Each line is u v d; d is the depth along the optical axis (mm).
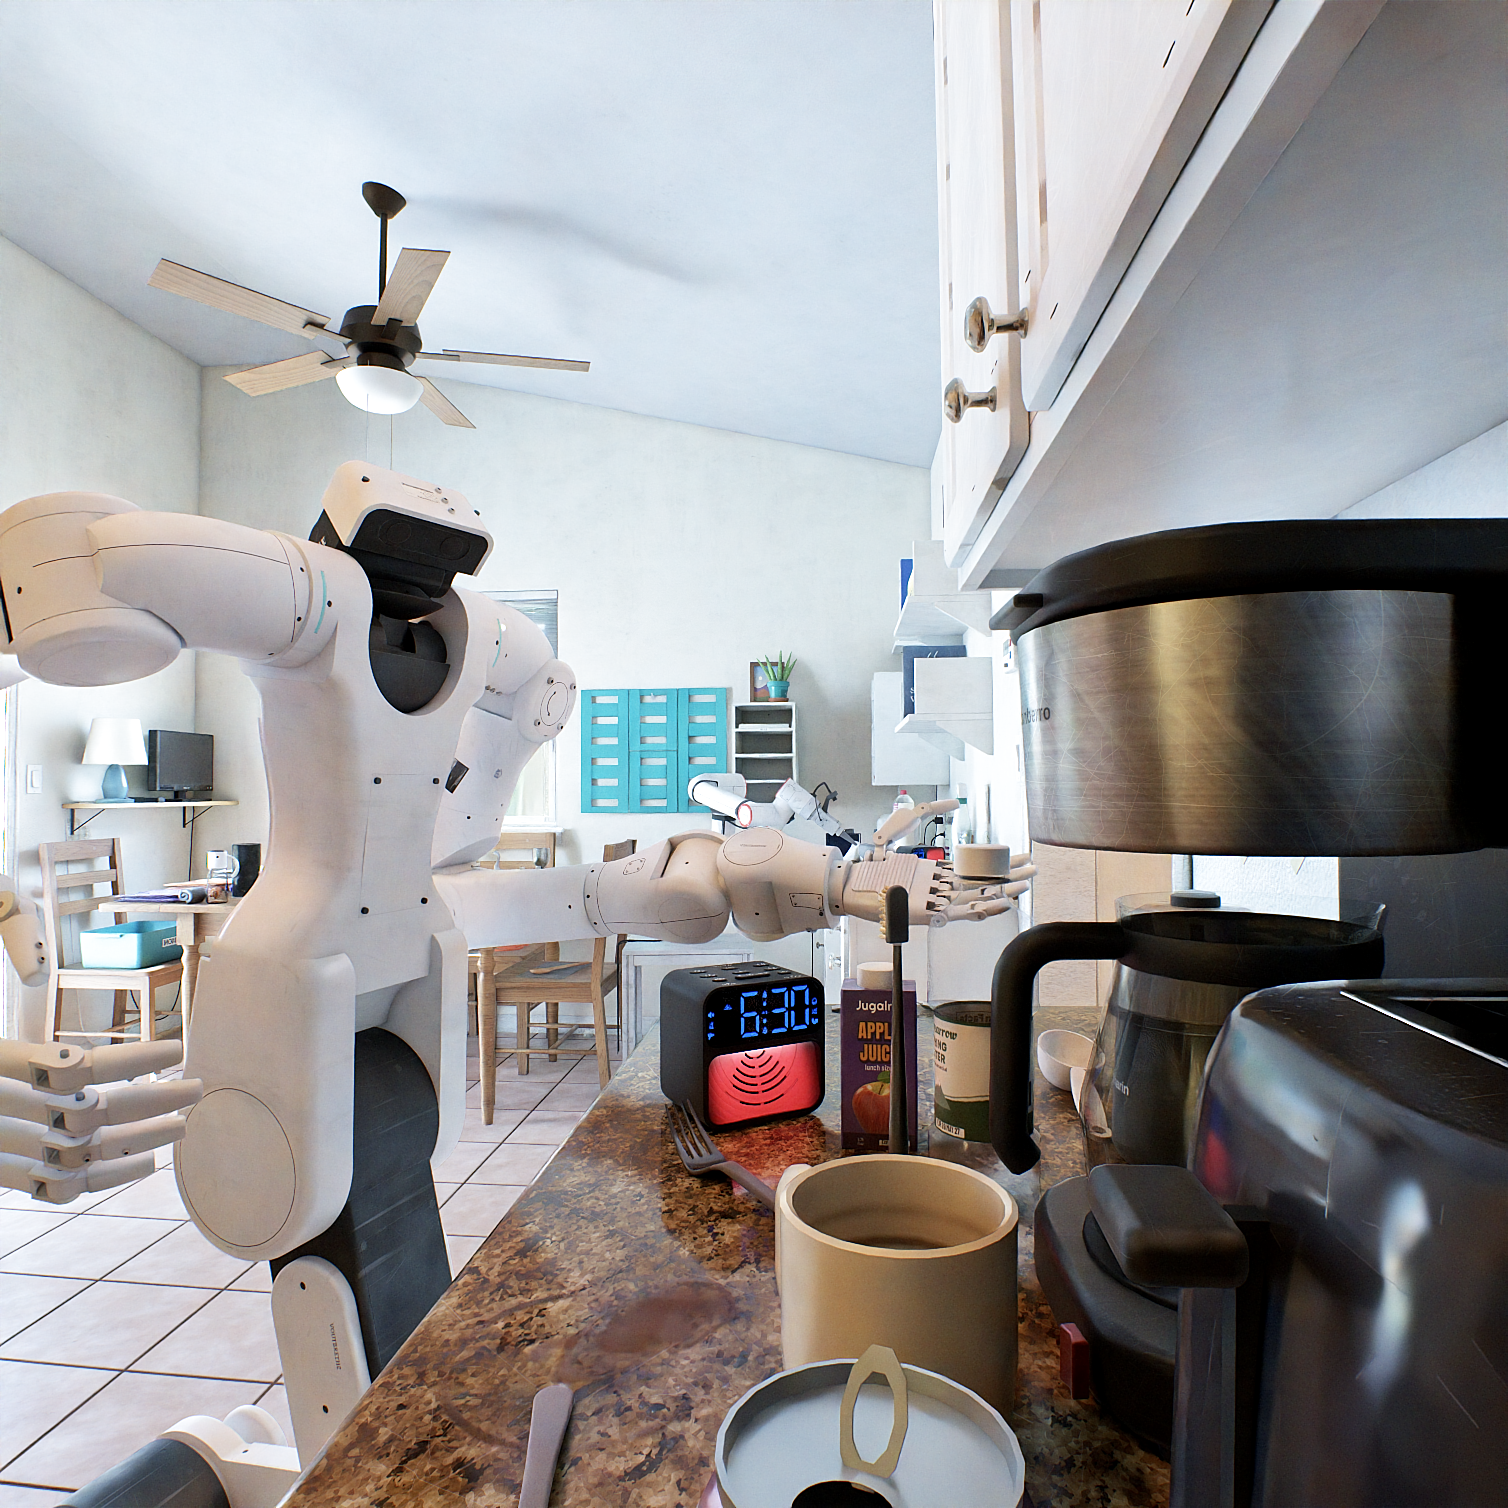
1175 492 767
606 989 3547
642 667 4495
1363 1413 136
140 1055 352
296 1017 727
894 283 2865
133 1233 2414
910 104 2094
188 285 2543
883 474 4424
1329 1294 149
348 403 4653
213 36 2347
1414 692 317
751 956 3419
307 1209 723
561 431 4558
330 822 777
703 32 2010
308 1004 724
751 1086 684
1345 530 312
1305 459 686
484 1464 330
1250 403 585
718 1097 667
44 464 3753
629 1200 551
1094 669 360
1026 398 589
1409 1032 187
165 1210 2554
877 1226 365
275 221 3313
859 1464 167
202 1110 759
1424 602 317
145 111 2758
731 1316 428
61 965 3667
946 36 995
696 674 4472
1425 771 318
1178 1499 211
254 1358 1881
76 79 2653
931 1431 177
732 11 1934
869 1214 365
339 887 769
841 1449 169
